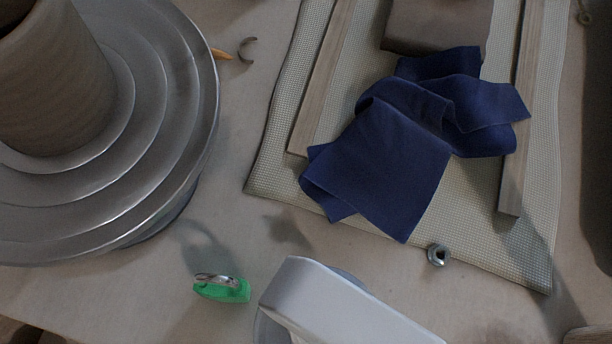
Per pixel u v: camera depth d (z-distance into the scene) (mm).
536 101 435
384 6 477
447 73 432
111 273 373
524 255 378
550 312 364
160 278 372
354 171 399
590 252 382
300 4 478
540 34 457
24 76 223
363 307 144
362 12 474
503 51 457
